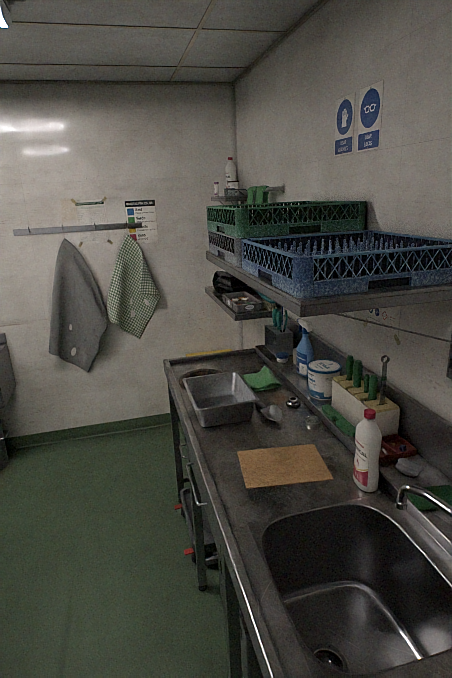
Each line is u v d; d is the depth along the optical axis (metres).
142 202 3.093
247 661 1.587
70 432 3.464
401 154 1.409
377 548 1.297
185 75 2.772
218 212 1.749
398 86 1.385
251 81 2.676
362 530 1.315
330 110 1.807
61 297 3.106
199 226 3.239
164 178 3.083
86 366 3.305
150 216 3.133
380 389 1.643
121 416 3.532
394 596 1.261
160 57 2.388
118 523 2.563
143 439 3.438
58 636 1.915
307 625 1.258
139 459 3.179
